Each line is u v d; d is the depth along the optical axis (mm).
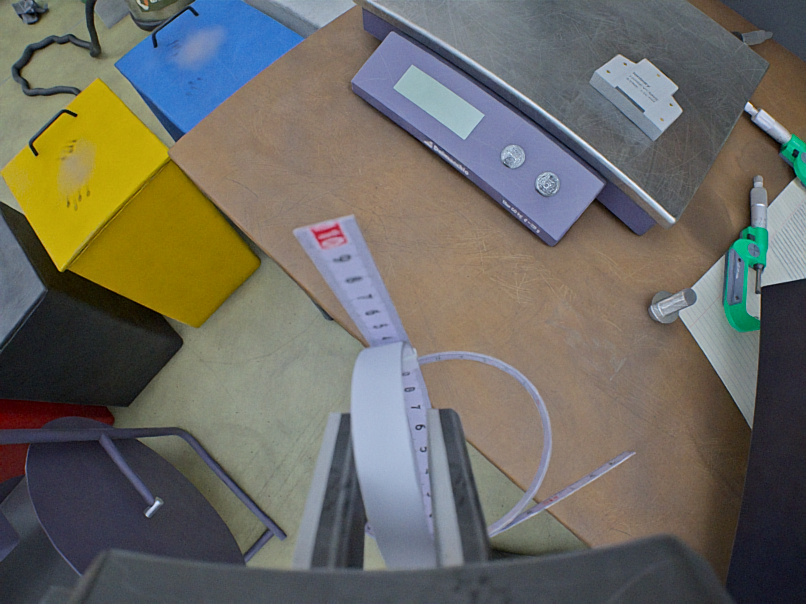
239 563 899
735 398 374
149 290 956
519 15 392
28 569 526
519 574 54
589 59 380
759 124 441
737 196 428
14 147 1453
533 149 374
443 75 388
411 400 182
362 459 99
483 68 373
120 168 718
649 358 384
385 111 416
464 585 53
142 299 955
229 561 874
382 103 408
